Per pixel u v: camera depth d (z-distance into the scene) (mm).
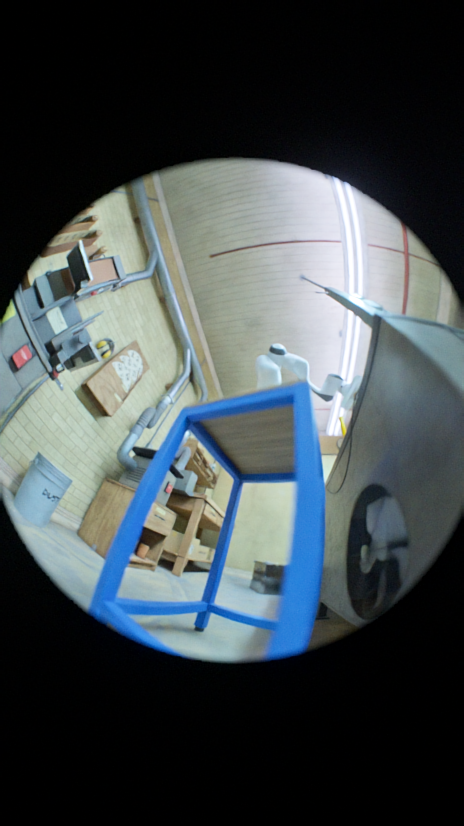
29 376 369
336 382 954
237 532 2787
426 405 198
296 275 2000
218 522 2032
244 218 1561
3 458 446
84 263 470
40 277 345
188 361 2314
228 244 1870
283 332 2647
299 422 323
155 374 1953
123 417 1520
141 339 1696
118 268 790
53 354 521
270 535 2636
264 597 1052
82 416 1102
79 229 597
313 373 3014
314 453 263
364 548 323
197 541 1688
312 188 1012
